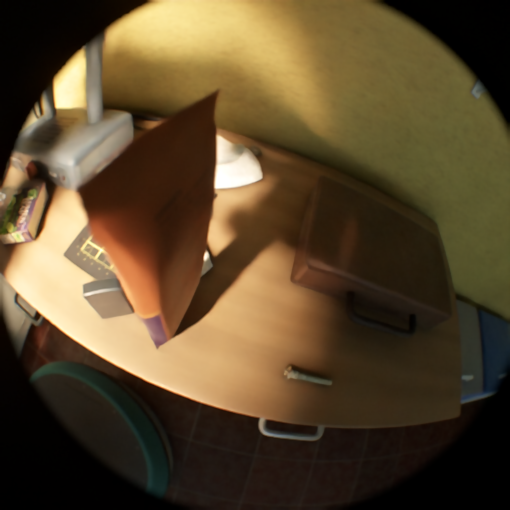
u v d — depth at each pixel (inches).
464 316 23.36
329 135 16.20
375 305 10.61
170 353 7.94
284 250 12.00
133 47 11.93
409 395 8.93
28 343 24.01
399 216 13.24
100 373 22.29
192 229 4.36
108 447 15.30
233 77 14.03
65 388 17.30
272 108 15.53
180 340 8.34
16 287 6.56
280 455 27.83
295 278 10.63
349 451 29.53
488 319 24.69
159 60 13.11
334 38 10.38
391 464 27.80
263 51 12.14
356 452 29.47
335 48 10.95
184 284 5.50
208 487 21.74
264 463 26.49
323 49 11.22
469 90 9.23
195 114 3.31
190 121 3.30
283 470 26.12
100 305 6.85
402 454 29.25
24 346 23.18
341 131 15.69
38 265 7.66
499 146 10.94
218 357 8.38
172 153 3.17
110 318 7.89
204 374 7.86
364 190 17.25
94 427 16.15
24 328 22.07
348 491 23.95
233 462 25.66
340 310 10.87
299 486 24.38
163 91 15.38
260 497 22.13
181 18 10.19
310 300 10.79
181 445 25.40
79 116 10.71
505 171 12.10
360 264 10.10
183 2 9.02
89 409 17.26
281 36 11.04
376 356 9.89
